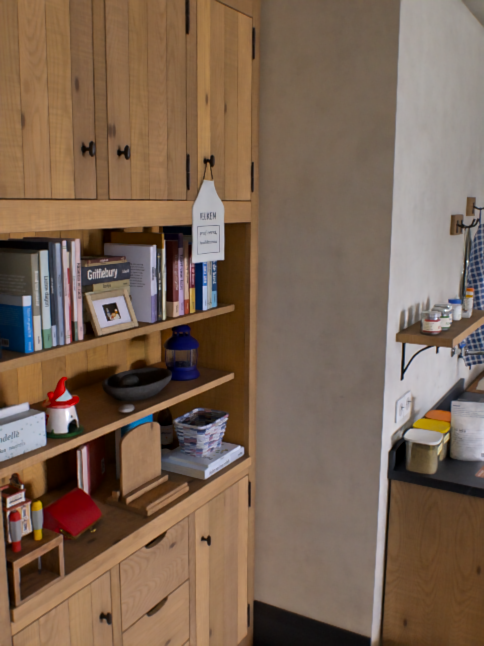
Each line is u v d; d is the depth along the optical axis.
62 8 1.536
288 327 2.453
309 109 2.286
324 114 2.262
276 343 2.487
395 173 2.188
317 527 2.518
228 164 2.231
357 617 2.490
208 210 2.139
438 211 2.723
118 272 1.993
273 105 2.350
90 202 1.680
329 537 2.499
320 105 2.264
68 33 1.560
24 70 1.459
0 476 1.593
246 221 2.371
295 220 2.375
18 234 2.005
